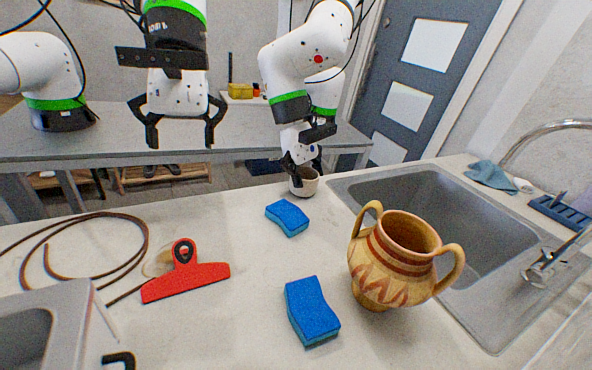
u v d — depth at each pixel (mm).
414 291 359
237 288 441
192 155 780
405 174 925
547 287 560
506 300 512
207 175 2218
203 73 439
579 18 851
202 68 372
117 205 1745
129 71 1666
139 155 715
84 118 762
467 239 914
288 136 614
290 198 684
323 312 403
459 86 1397
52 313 196
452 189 945
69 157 650
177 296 412
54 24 1390
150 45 357
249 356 358
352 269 401
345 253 550
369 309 446
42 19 1359
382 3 1769
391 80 1825
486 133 1145
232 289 438
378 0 1776
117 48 342
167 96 418
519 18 1132
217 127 931
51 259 430
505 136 1083
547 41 927
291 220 571
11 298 200
